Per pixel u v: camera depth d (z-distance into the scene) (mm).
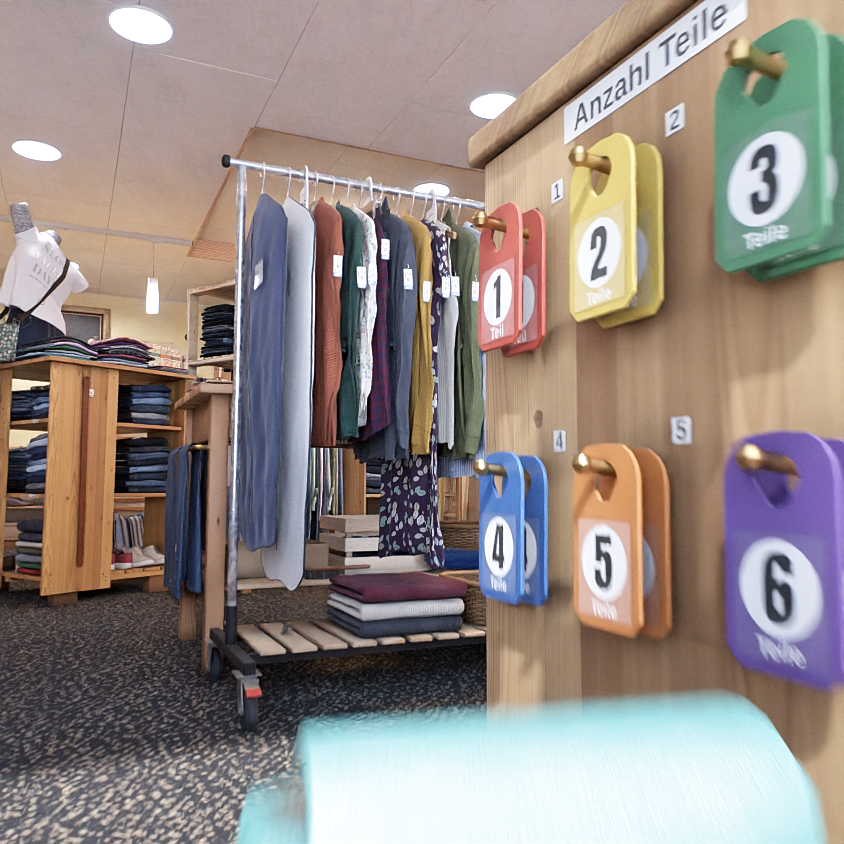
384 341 2112
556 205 587
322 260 2168
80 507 3832
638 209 478
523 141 635
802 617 337
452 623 2171
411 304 2114
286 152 4705
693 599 443
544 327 571
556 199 586
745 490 369
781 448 351
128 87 3663
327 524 2979
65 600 3781
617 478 455
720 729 139
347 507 4768
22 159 4485
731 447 422
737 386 420
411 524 2268
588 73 545
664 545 445
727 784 130
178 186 4862
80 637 2956
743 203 376
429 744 128
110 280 7107
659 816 124
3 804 1426
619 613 447
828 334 371
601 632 518
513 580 554
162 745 1737
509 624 625
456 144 4241
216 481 2442
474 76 3541
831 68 360
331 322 2052
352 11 3065
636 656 486
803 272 385
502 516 573
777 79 374
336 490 4608
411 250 2122
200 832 1307
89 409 3903
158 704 2058
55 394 3767
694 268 453
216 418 2457
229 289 4465
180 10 3070
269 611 3554
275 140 4543
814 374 377
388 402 2071
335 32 3206
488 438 669
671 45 478
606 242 472
